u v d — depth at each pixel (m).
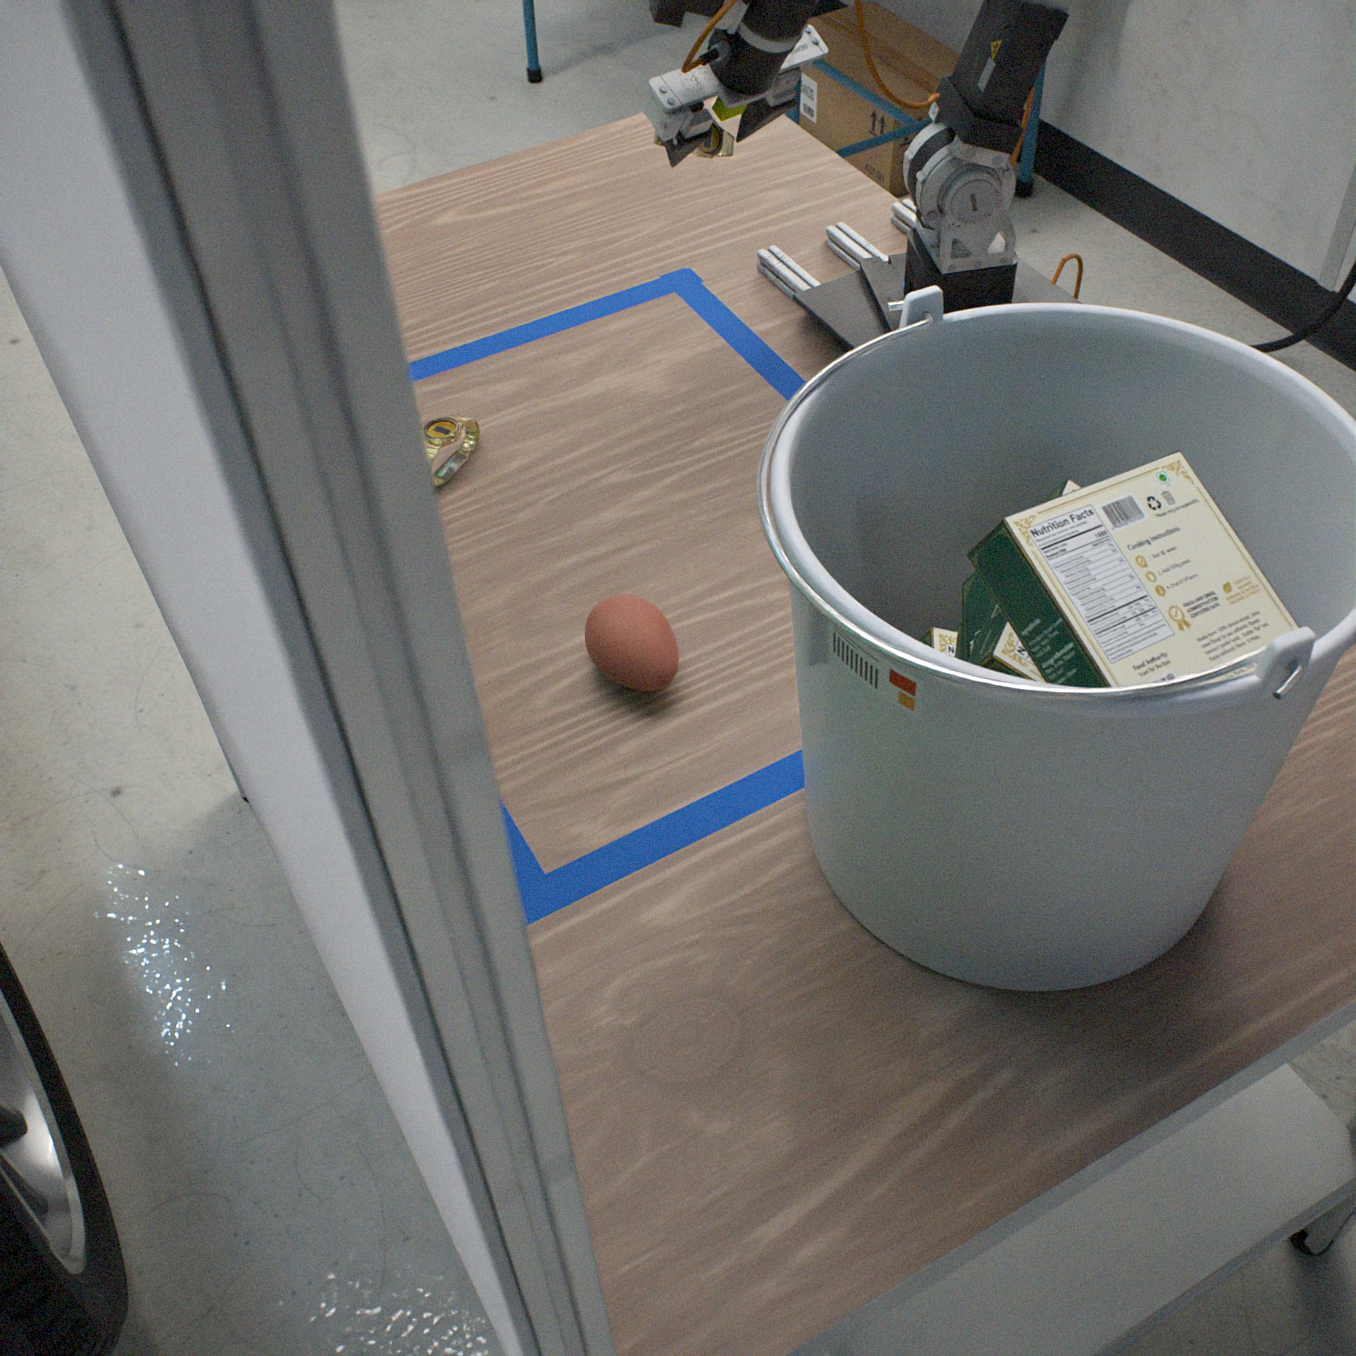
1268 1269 1.476
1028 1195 0.783
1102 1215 1.286
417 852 0.337
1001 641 0.730
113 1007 1.733
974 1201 0.782
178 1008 1.729
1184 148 2.601
